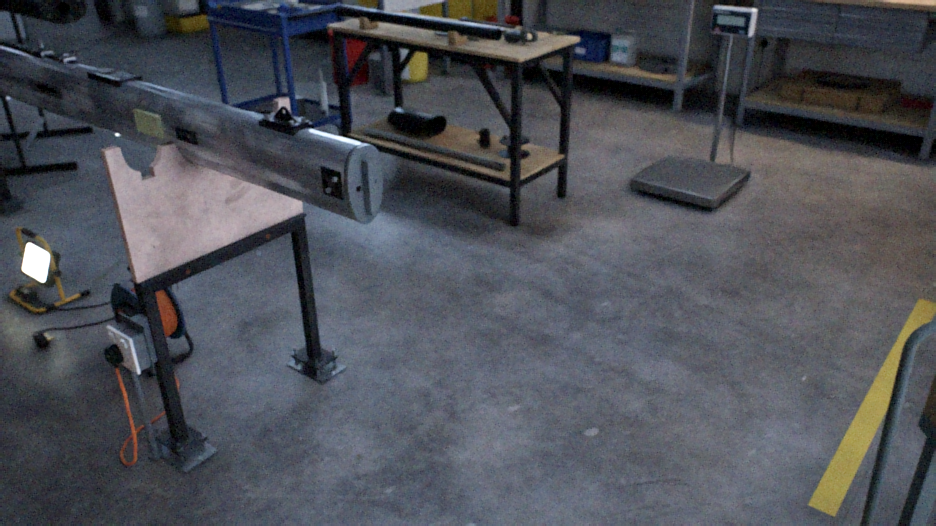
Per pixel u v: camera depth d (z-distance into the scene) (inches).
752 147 199.41
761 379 113.04
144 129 89.41
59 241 155.26
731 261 145.07
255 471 97.35
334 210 75.28
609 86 251.63
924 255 146.41
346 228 159.37
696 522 89.37
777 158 192.22
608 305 131.58
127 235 85.72
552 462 98.16
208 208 93.06
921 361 116.72
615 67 238.52
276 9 181.97
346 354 119.57
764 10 199.62
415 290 136.69
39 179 184.49
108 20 353.27
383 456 99.43
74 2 165.58
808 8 193.18
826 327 125.03
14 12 169.34
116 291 115.51
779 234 154.89
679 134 209.08
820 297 133.28
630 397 109.57
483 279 139.94
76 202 172.34
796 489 93.85
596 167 188.32
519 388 111.61
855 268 142.22
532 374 114.54
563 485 94.63
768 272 141.21
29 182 182.87
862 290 135.24
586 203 169.36
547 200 171.03
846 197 170.62
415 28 165.84
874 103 195.91
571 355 118.73
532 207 167.78
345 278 140.78
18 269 145.07
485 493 93.57
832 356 117.98
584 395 110.05
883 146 198.71
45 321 129.00
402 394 110.65
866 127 212.04
